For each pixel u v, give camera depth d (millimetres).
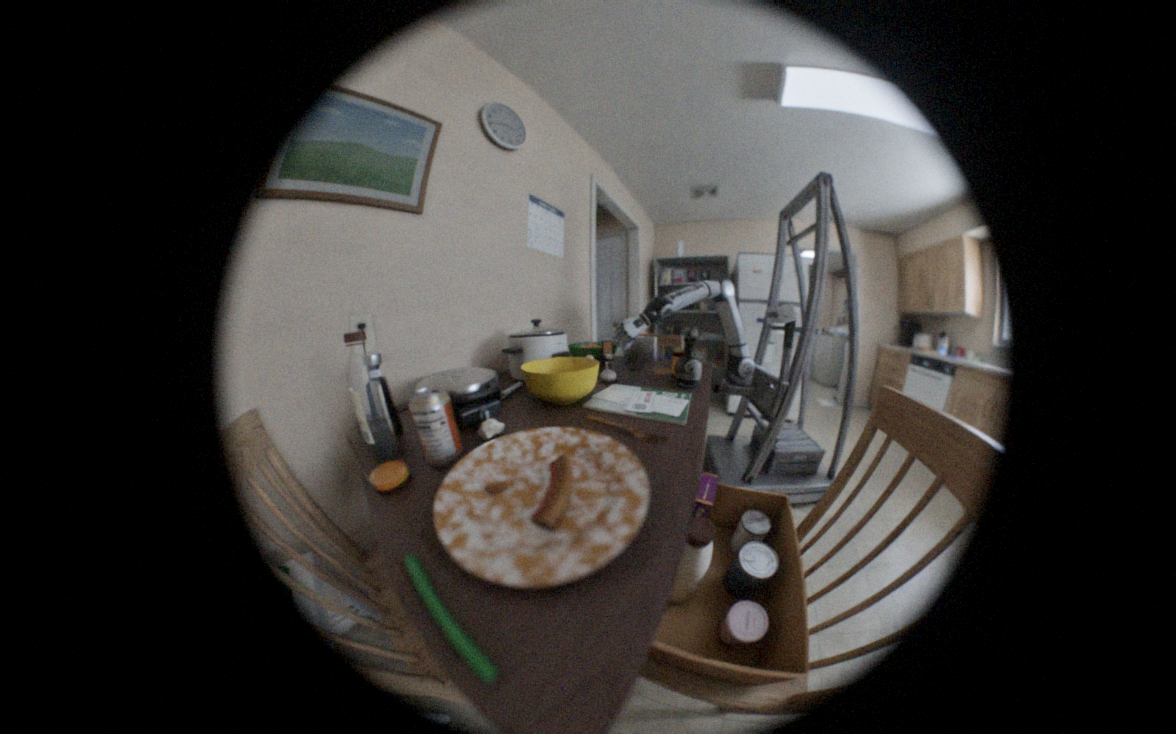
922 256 730
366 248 319
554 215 985
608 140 1073
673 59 394
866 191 780
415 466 235
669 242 2598
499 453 278
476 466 240
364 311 356
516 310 886
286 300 151
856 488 208
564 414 466
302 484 170
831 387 2593
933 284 669
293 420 180
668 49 340
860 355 1672
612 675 52
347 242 265
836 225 520
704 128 862
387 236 364
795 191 1254
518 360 672
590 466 283
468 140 458
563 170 960
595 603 106
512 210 751
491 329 782
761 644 126
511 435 324
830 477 724
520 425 406
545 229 950
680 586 228
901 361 1116
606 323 2542
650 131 965
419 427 222
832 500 260
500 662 50
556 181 937
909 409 138
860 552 378
